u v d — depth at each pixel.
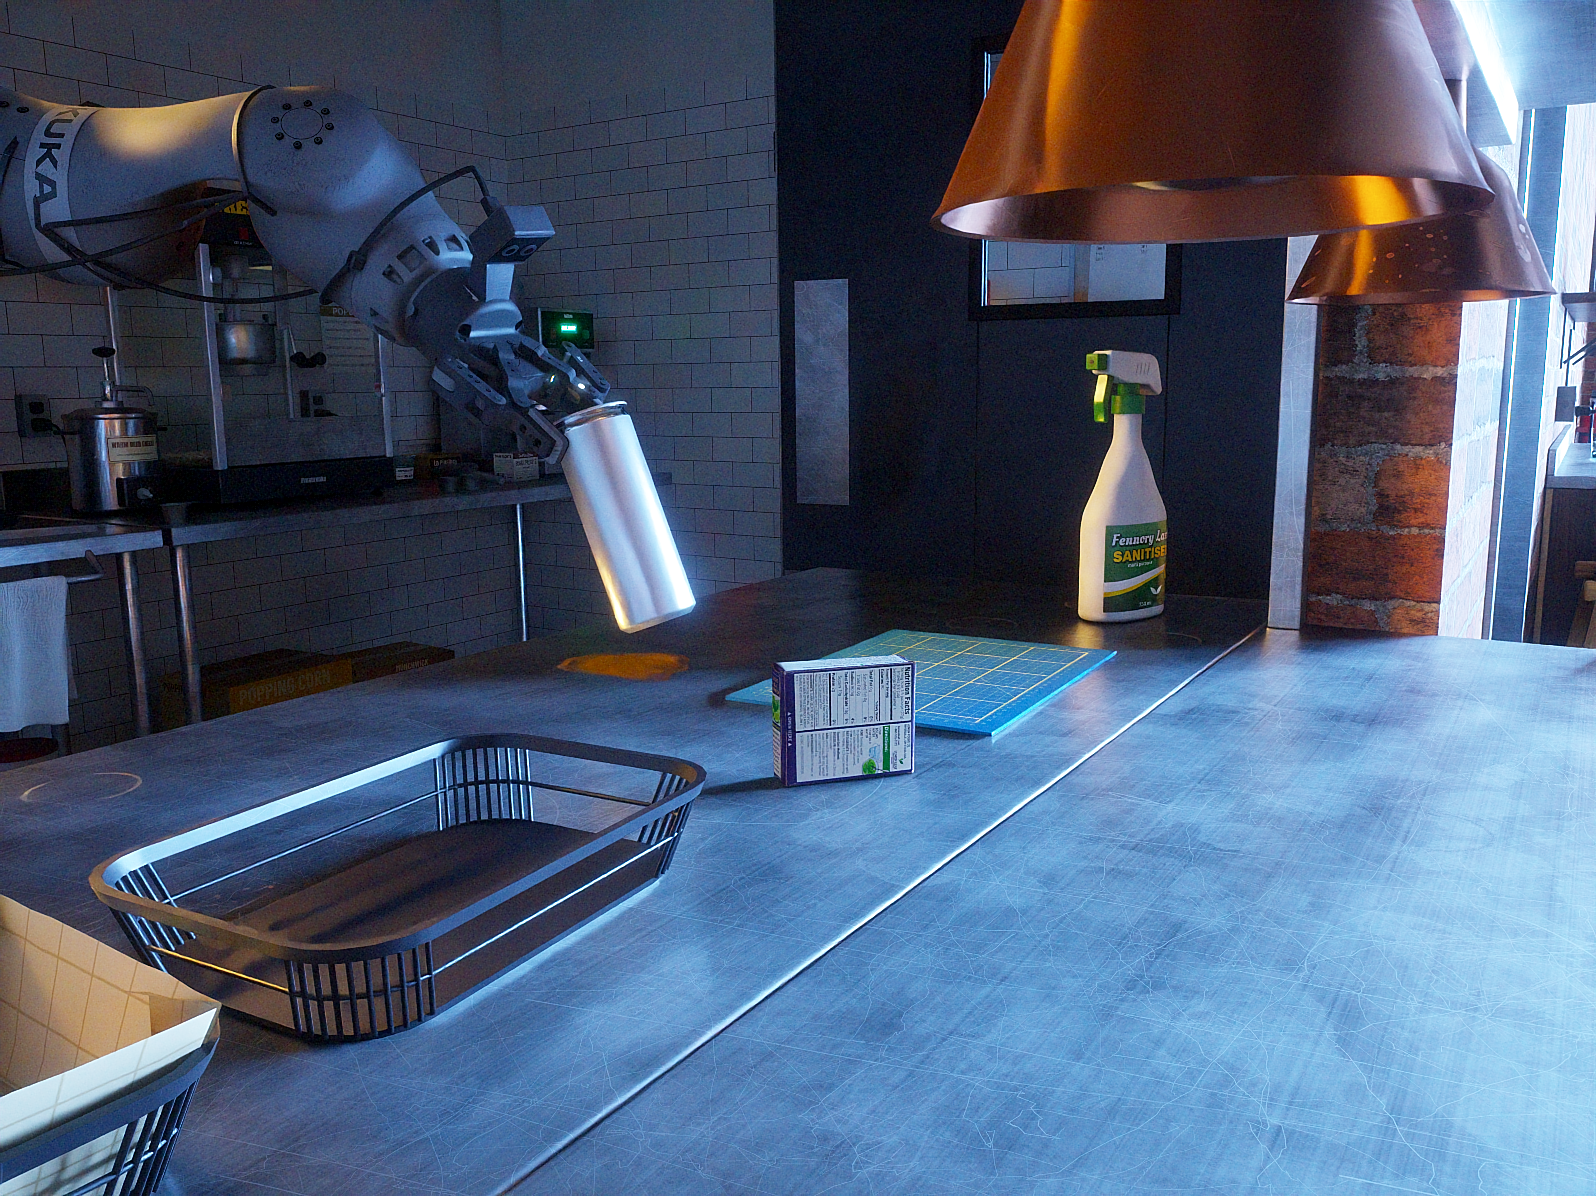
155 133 0.917
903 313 2.088
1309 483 1.211
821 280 2.142
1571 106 2.899
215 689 3.109
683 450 4.144
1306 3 0.335
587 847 0.552
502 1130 0.423
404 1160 0.407
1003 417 2.041
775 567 4.019
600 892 0.609
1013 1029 0.484
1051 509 2.029
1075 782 0.778
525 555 4.476
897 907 0.597
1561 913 0.581
